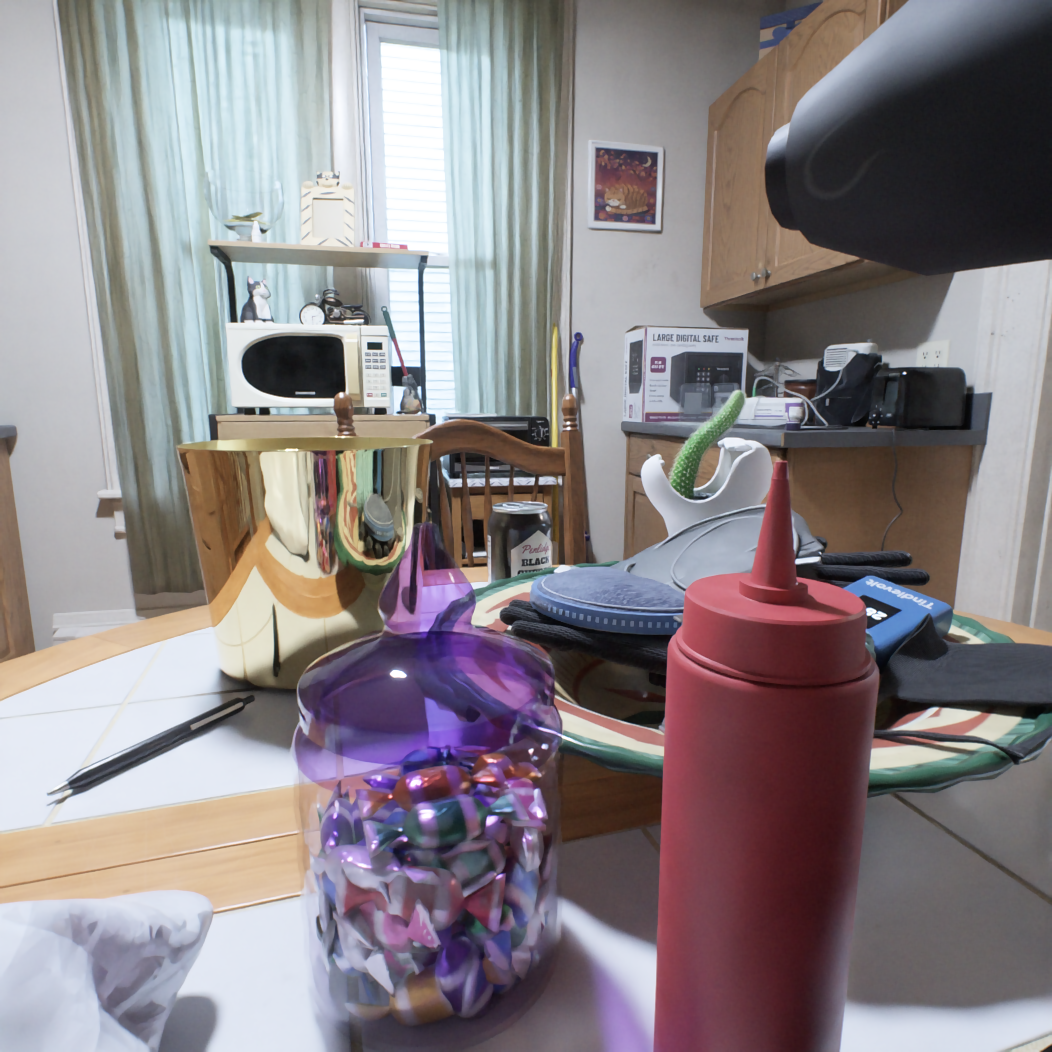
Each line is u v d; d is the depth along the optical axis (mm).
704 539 547
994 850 331
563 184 2467
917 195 94
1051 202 86
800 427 1740
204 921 244
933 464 1770
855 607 163
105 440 2289
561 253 2510
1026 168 84
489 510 1193
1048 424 1639
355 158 2316
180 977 230
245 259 2137
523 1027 237
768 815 158
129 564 2397
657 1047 198
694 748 167
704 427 694
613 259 2585
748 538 520
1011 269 1676
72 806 368
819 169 105
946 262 102
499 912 230
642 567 555
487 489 1195
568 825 351
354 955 227
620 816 359
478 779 267
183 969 230
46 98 2108
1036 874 314
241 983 255
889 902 297
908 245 101
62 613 2373
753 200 2271
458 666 390
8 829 348
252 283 1968
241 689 519
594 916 289
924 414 1744
